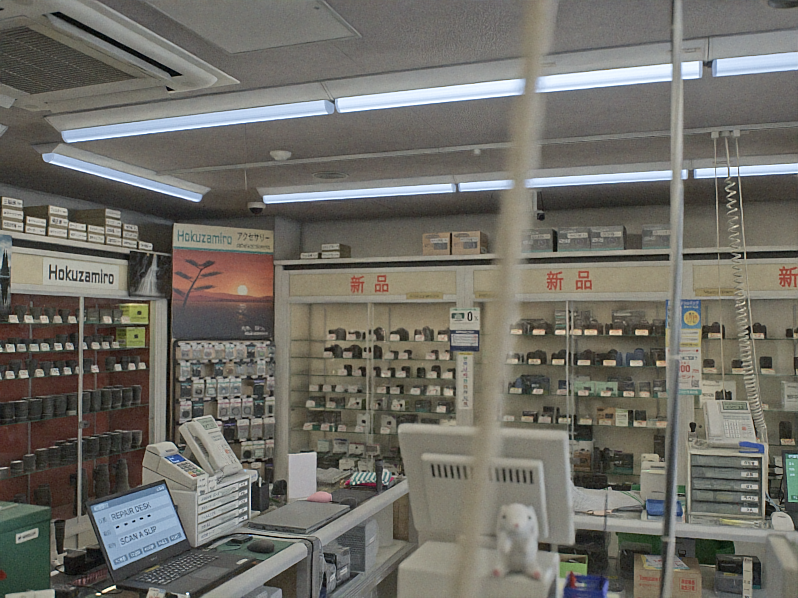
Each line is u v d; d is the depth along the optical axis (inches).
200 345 202.79
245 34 84.44
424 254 208.31
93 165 144.98
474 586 19.82
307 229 238.84
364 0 75.80
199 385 202.37
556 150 140.69
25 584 72.95
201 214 222.64
